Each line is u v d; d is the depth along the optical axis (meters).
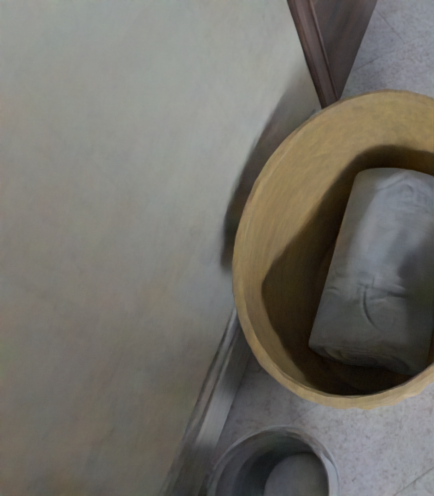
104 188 0.558
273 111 0.897
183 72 0.643
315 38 0.972
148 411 0.728
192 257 0.752
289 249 0.940
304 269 1.000
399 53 1.253
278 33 0.855
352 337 0.789
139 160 0.601
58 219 0.508
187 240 0.730
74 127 0.503
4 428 0.500
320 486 0.903
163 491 0.805
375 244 0.845
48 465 0.566
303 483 0.905
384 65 1.240
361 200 0.893
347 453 0.925
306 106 1.029
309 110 1.048
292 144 0.831
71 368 0.568
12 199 0.456
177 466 0.823
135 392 0.689
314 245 1.018
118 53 0.536
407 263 0.843
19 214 0.466
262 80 0.837
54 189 0.496
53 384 0.548
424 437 0.933
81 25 0.486
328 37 1.274
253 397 0.963
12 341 0.488
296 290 0.971
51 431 0.560
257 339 0.727
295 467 0.914
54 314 0.529
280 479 0.908
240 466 0.792
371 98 0.855
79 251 0.543
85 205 0.537
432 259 0.878
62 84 0.480
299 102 0.993
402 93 0.852
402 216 0.864
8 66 0.427
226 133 0.768
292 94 0.956
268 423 0.946
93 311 0.582
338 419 0.947
